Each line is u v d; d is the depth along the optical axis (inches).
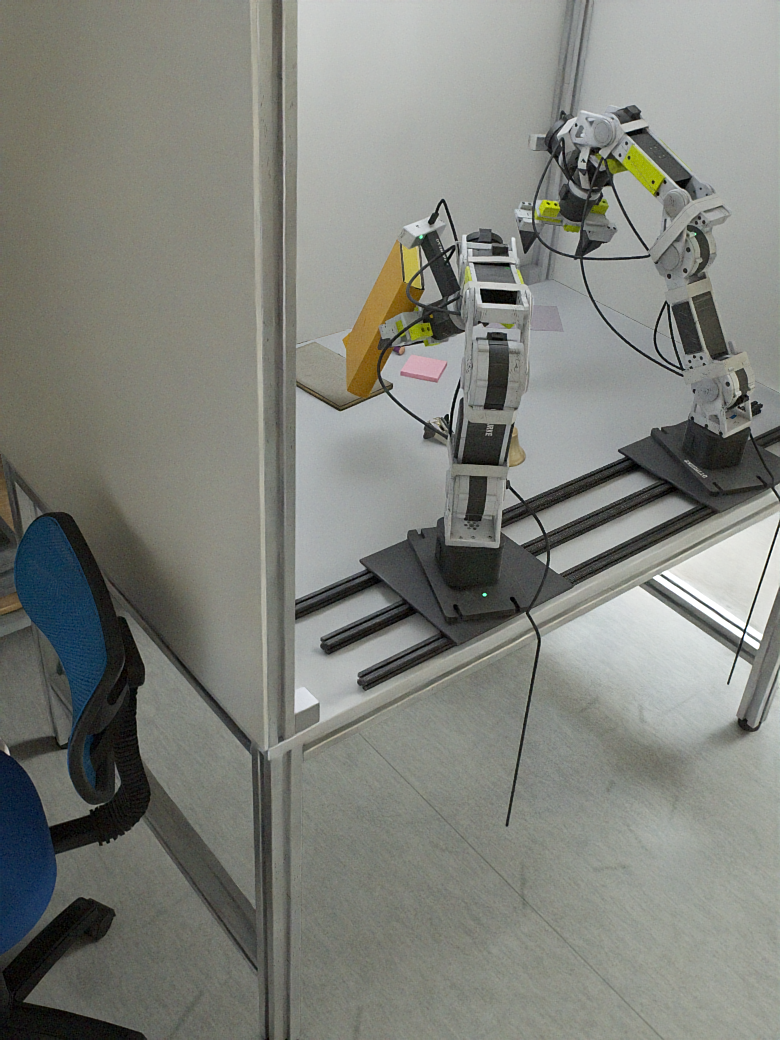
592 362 89.91
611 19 88.43
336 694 57.84
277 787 57.30
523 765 94.55
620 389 86.45
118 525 60.62
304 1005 75.92
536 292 100.52
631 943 81.16
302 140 80.48
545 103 93.62
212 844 86.28
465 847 87.32
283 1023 70.79
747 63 80.28
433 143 88.23
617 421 82.39
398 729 97.16
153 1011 75.00
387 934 80.70
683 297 72.25
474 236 65.04
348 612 63.19
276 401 43.92
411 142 86.80
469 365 53.96
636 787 93.23
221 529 49.67
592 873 85.97
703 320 72.67
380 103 83.12
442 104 86.83
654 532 69.99
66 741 92.72
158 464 53.09
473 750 95.63
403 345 70.26
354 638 60.96
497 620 61.72
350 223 87.05
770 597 114.98
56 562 57.53
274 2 35.39
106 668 49.72
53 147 50.61
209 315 43.73
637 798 92.27
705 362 72.38
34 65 49.29
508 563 65.98
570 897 84.09
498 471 60.02
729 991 78.46
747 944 81.61
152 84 41.25
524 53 89.43
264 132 37.11
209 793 90.33
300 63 77.24
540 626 66.28
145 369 50.57
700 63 83.34
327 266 87.77
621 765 95.14
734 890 85.39
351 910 82.17
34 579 59.17
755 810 91.90
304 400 82.46
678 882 85.71
